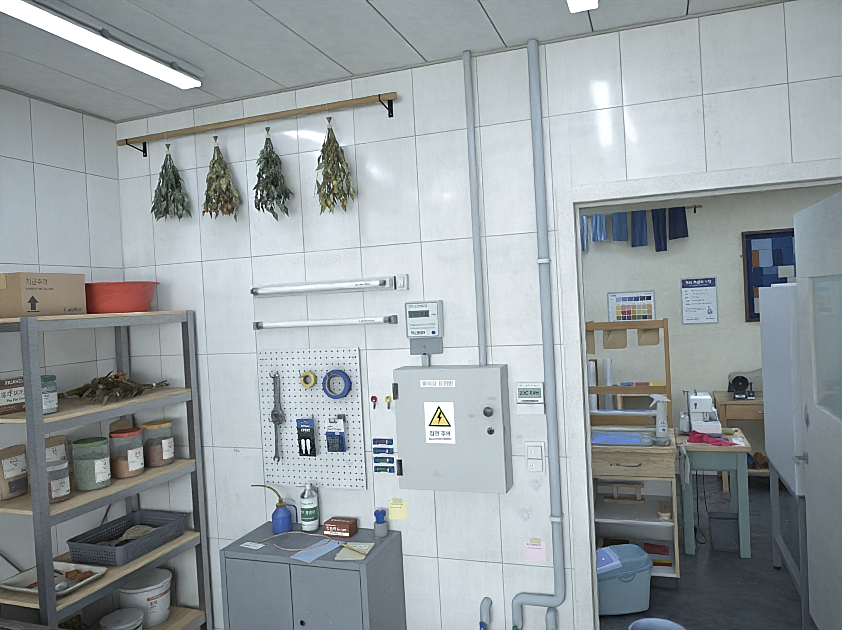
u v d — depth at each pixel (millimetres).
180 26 1983
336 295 2564
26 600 2123
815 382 2757
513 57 2301
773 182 2033
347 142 2527
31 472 2027
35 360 2032
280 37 2107
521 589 2352
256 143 2663
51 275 2227
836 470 2466
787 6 2009
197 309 2787
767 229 5902
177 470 2620
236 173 2701
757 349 5961
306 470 2608
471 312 2382
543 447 2301
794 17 2004
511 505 2355
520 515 2345
